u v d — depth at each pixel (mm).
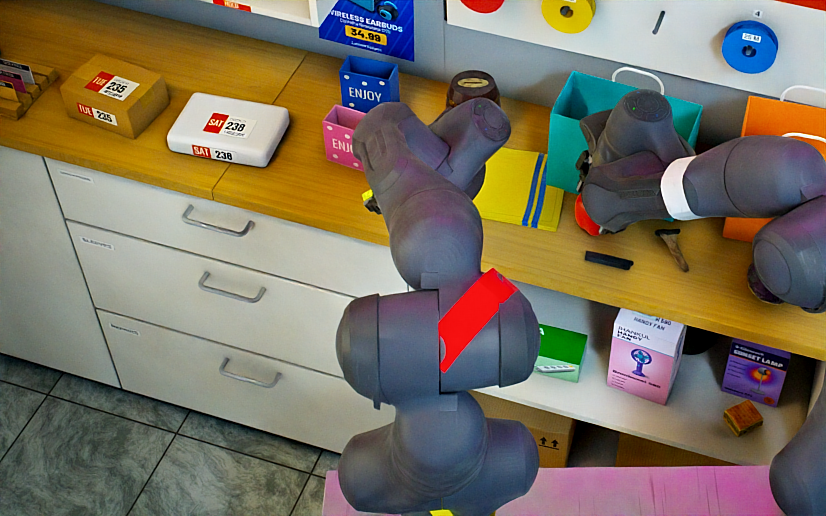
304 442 2689
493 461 1533
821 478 1528
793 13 2039
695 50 2150
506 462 1537
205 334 2512
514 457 1542
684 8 2097
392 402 1306
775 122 2072
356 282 2239
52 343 2726
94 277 2492
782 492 1552
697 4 2083
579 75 2162
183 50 2432
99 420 2824
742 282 2058
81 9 2513
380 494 1502
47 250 2476
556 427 2581
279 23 2420
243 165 2207
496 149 1685
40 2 2523
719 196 1605
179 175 2182
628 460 2519
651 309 2022
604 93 2170
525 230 2122
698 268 2076
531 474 1554
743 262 2090
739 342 2275
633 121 1802
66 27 2468
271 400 2610
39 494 2682
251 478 2733
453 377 1285
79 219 2368
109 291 2511
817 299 1441
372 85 2265
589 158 2045
